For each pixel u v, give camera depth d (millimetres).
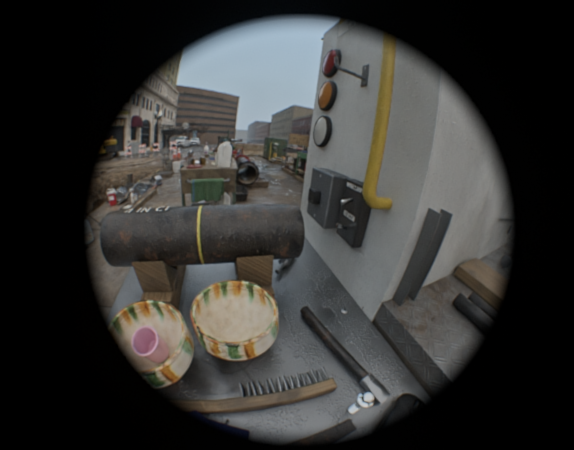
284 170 7228
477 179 340
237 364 273
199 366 251
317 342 340
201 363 257
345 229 443
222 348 213
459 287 428
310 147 665
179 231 309
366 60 335
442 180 285
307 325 377
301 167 6045
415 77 236
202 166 1917
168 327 254
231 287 330
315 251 657
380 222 376
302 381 250
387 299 380
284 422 192
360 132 407
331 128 518
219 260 358
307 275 534
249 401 198
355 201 409
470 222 408
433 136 237
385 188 356
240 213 361
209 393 212
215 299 321
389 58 214
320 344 336
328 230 579
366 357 310
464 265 470
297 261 591
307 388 229
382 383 256
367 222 409
